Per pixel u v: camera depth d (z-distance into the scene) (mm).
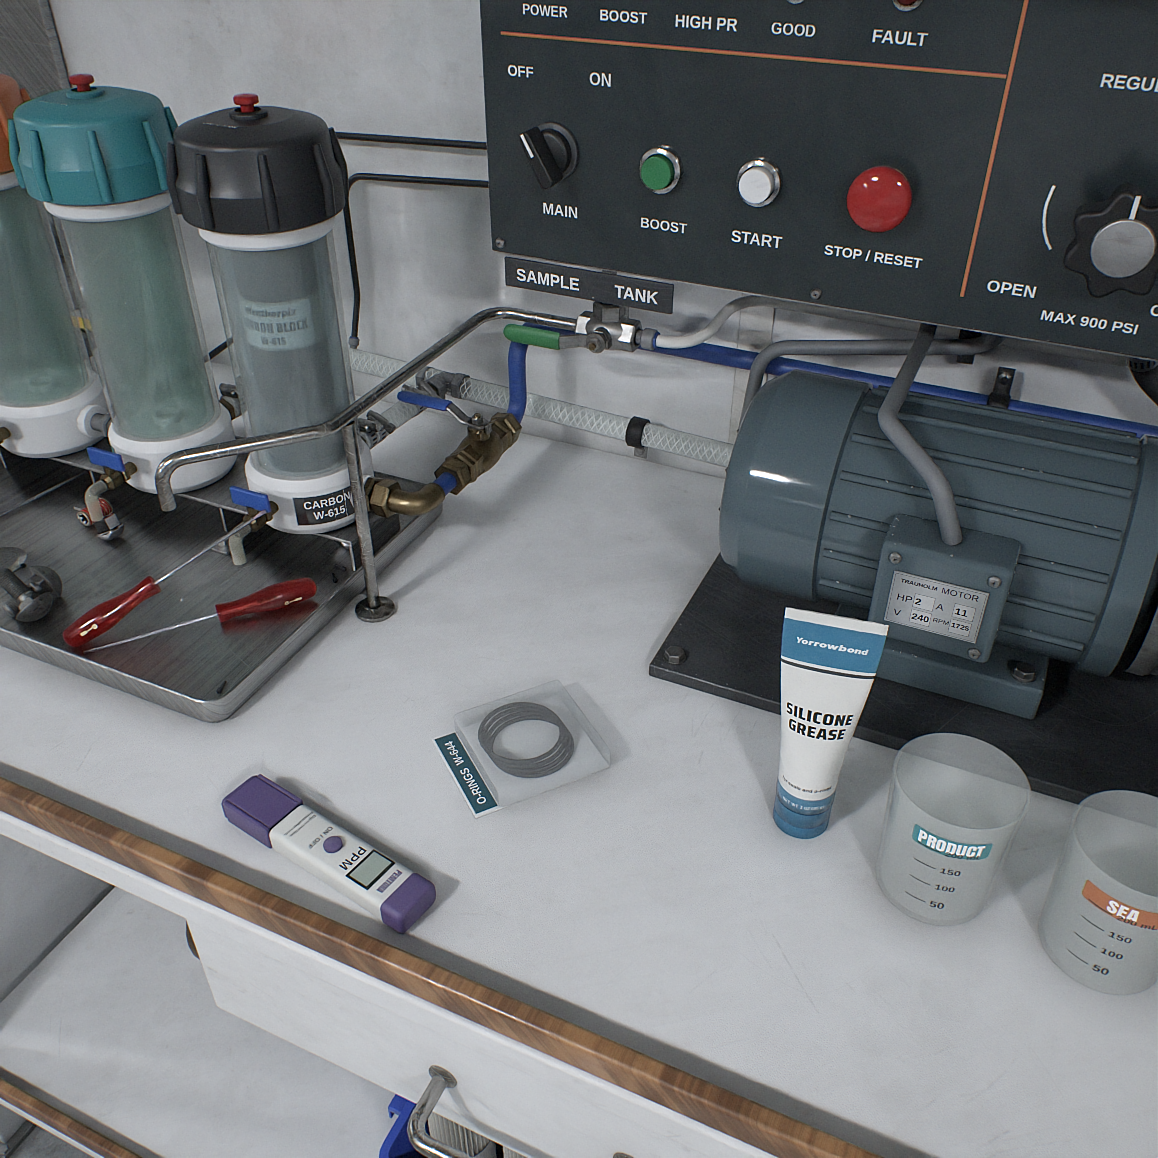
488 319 901
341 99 985
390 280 1072
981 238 674
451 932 618
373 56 948
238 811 668
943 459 698
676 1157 569
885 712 748
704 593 860
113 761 727
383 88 961
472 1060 610
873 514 709
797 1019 574
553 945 611
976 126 641
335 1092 1192
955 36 620
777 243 731
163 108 804
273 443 726
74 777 716
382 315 1101
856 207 672
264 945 625
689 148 721
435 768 722
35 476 1022
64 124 752
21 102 858
